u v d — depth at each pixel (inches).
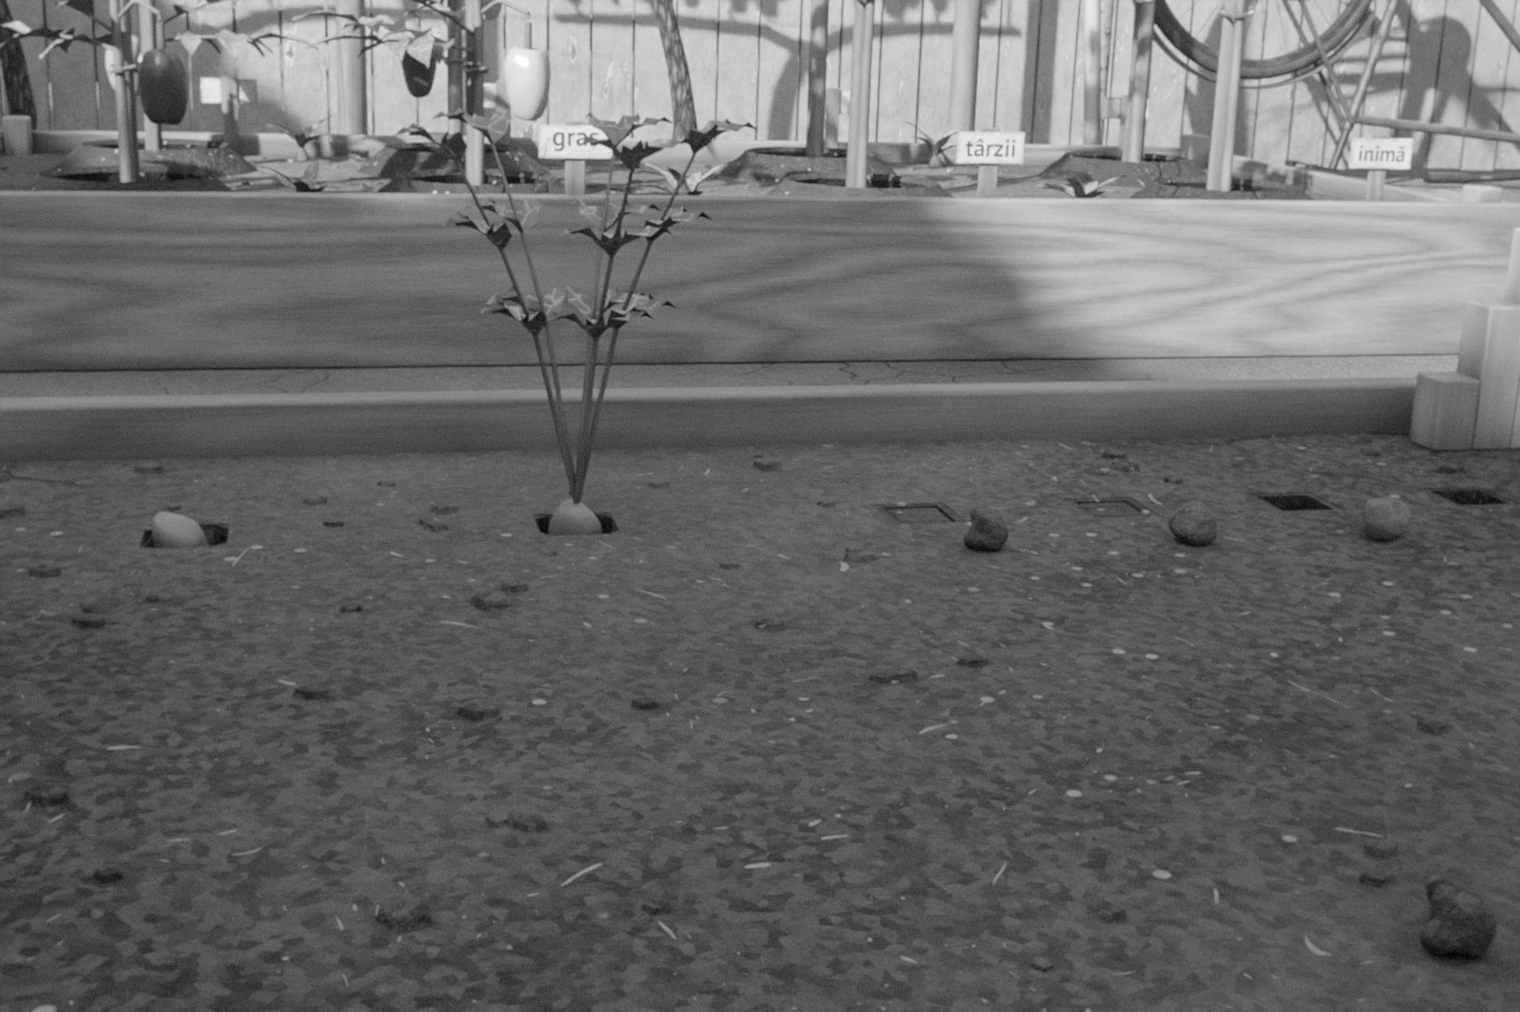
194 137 122.14
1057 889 24.97
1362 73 190.63
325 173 113.39
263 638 33.47
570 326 91.96
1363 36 206.57
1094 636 34.99
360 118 172.20
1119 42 200.68
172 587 36.08
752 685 31.97
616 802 27.21
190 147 116.58
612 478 45.13
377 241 88.86
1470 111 211.68
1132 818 27.22
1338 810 27.71
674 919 23.84
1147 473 47.27
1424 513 44.33
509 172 103.35
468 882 24.64
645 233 37.54
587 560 38.62
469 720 30.05
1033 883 25.12
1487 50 210.15
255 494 42.74
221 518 40.77
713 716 30.55
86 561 37.50
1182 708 31.54
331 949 22.82
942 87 197.69
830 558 39.30
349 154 124.55
